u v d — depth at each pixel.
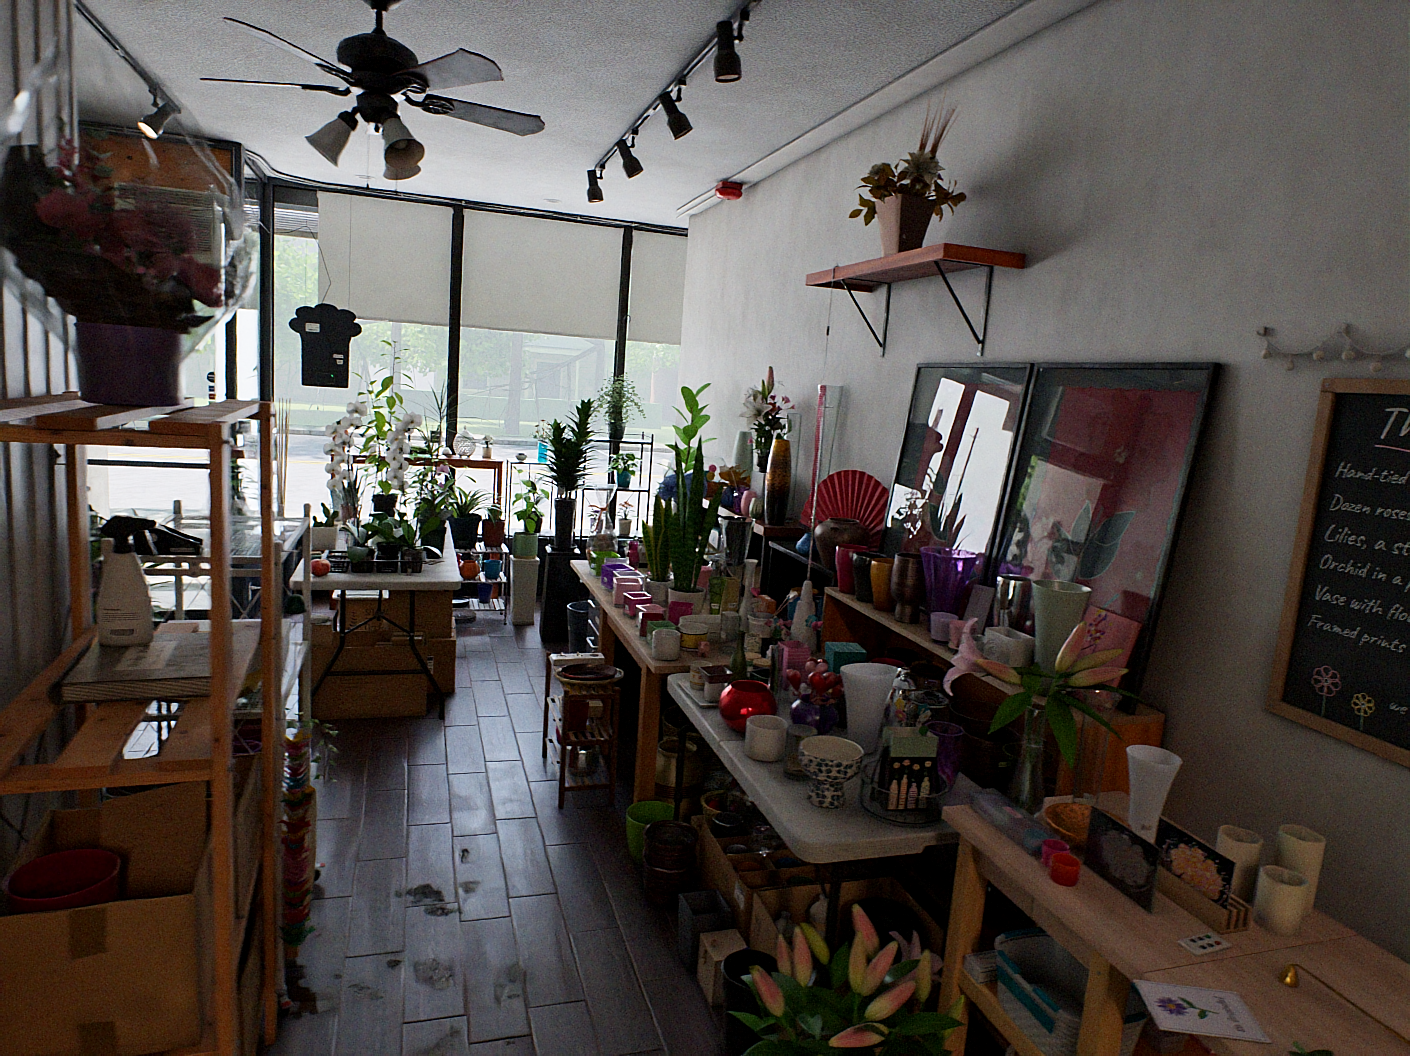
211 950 1.660
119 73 4.026
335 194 6.305
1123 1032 1.690
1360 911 1.825
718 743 2.614
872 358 3.855
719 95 3.760
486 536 6.295
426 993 2.538
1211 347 2.206
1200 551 2.225
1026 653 2.475
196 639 1.881
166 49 3.659
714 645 3.530
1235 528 2.131
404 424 4.326
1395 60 1.791
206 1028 1.560
